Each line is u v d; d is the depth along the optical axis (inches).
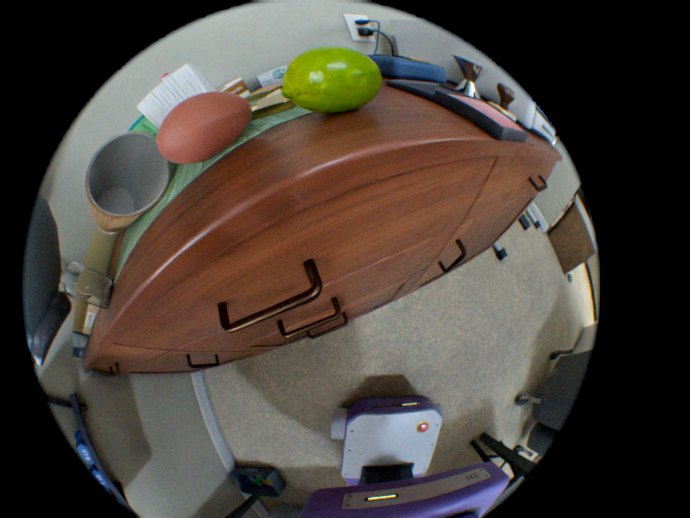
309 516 2.93
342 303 14.97
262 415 30.02
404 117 2.74
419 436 14.59
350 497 3.91
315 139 3.06
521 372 15.91
